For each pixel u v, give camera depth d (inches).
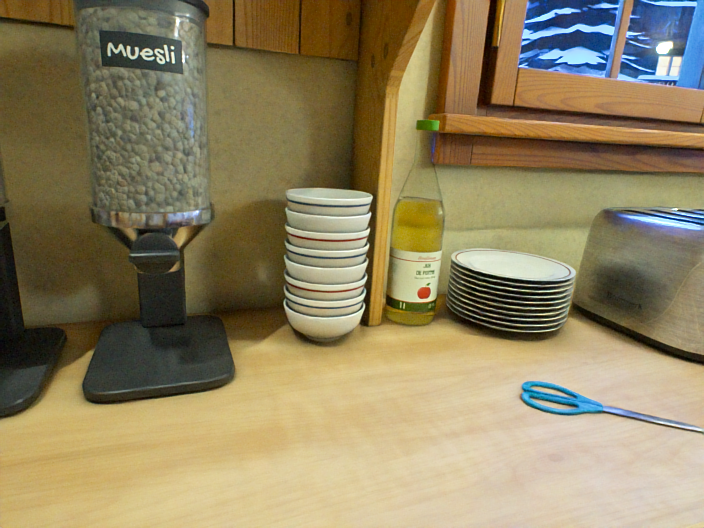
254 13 25.10
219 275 28.87
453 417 19.38
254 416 18.67
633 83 34.45
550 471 16.49
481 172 33.58
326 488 15.07
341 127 29.02
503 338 27.66
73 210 25.08
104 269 26.44
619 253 29.13
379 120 25.40
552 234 37.60
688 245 25.42
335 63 27.82
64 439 16.73
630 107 34.99
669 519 14.66
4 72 22.47
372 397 20.52
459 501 14.85
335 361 23.63
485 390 21.66
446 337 27.33
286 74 27.01
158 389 19.34
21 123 23.24
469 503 14.80
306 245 23.34
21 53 22.50
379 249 27.01
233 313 29.12
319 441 17.37
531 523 14.16
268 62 26.49
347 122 29.07
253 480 15.24
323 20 26.44
